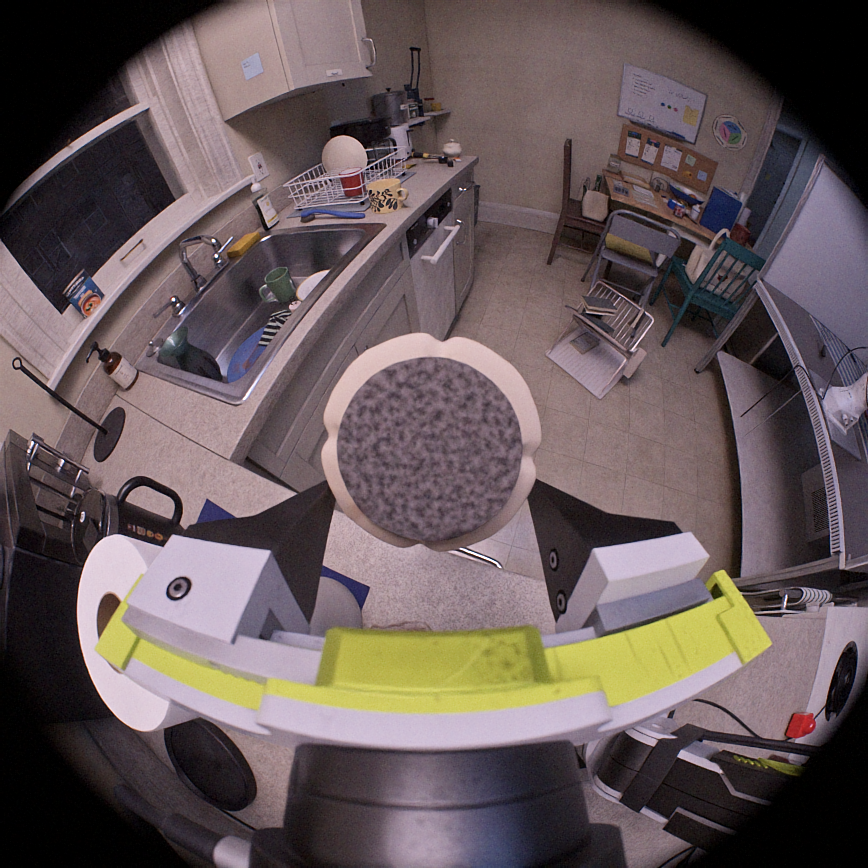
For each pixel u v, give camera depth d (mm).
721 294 1131
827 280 524
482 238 2207
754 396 1166
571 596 80
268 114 579
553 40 700
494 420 100
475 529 111
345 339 716
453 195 1019
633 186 1316
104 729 147
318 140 864
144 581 52
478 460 102
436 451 101
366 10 427
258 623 57
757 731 152
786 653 203
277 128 657
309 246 805
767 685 190
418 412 100
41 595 129
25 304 201
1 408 200
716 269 1016
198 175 558
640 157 1284
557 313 1762
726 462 1257
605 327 1283
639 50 512
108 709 177
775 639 223
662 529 77
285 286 823
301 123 730
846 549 306
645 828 124
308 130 784
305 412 646
